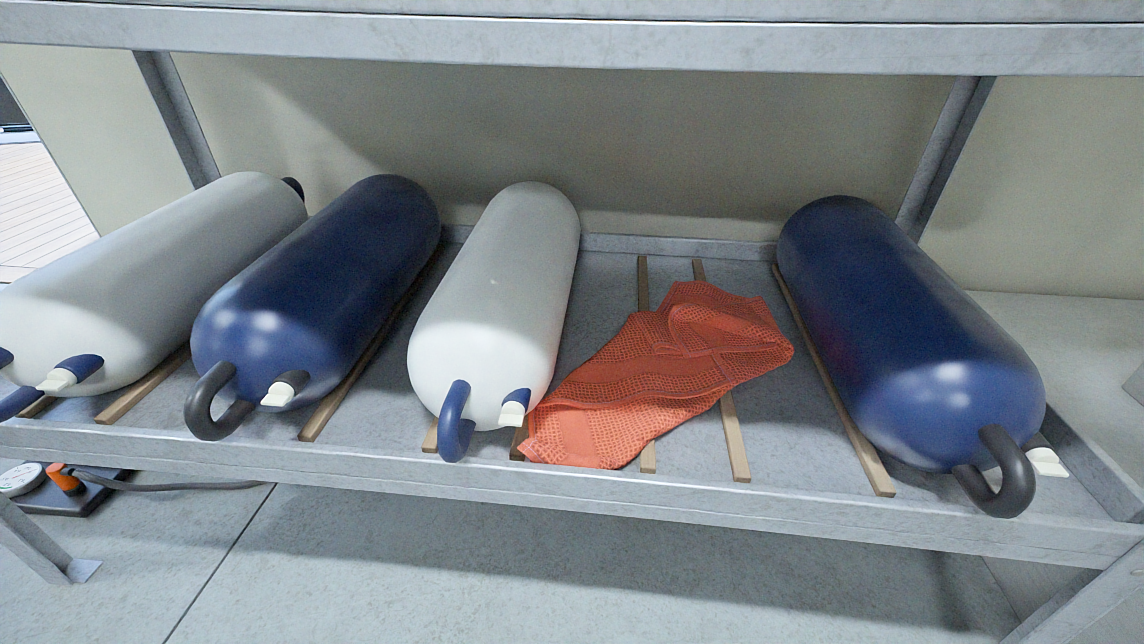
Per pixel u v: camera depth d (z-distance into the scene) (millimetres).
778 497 454
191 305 628
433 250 822
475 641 658
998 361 433
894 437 470
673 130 832
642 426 538
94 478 782
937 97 766
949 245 896
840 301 569
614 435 546
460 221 970
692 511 480
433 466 482
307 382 515
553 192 748
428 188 938
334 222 632
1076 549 449
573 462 485
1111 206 832
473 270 540
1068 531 437
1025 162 806
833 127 804
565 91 815
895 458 495
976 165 816
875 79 760
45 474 839
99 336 533
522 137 865
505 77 812
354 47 274
